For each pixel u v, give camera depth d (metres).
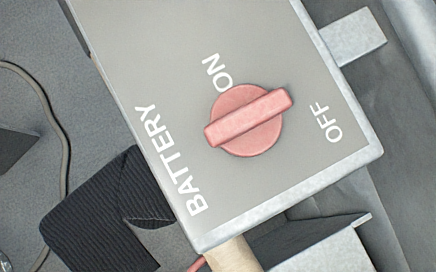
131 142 0.645
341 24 0.334
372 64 0.371
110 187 0.628
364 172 0.450
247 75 0.289
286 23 0.291
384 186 0.421
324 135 0.286
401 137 0.374
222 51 0.290
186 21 0.291
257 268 0.412
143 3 0.292
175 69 0.289
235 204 0.283
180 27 0.291
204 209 0.282
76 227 0.627
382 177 0.418
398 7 0.306
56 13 0.660
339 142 0.285
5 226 0.637
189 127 0.286
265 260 0.483
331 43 0.333
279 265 0.441
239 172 0.284
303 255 0.442
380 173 0.419
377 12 0.341
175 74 0.289
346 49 0.333
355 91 0.407
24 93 0.651
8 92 0.651
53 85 0.652
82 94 0.651
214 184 0.284
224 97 0.275
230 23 0.291
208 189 0.283
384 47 0.351
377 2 0.337
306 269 0.440
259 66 0.289
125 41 0.290
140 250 0.630
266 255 0.504
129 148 0.632
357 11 0.335
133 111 0.287
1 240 0.635
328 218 0.522
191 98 0.288
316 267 0.441
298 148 0.285
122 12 0.292
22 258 0.633
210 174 0.284
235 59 0.289
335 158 0.285
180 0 0.292
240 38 0.290
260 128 0.274
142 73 0.289
